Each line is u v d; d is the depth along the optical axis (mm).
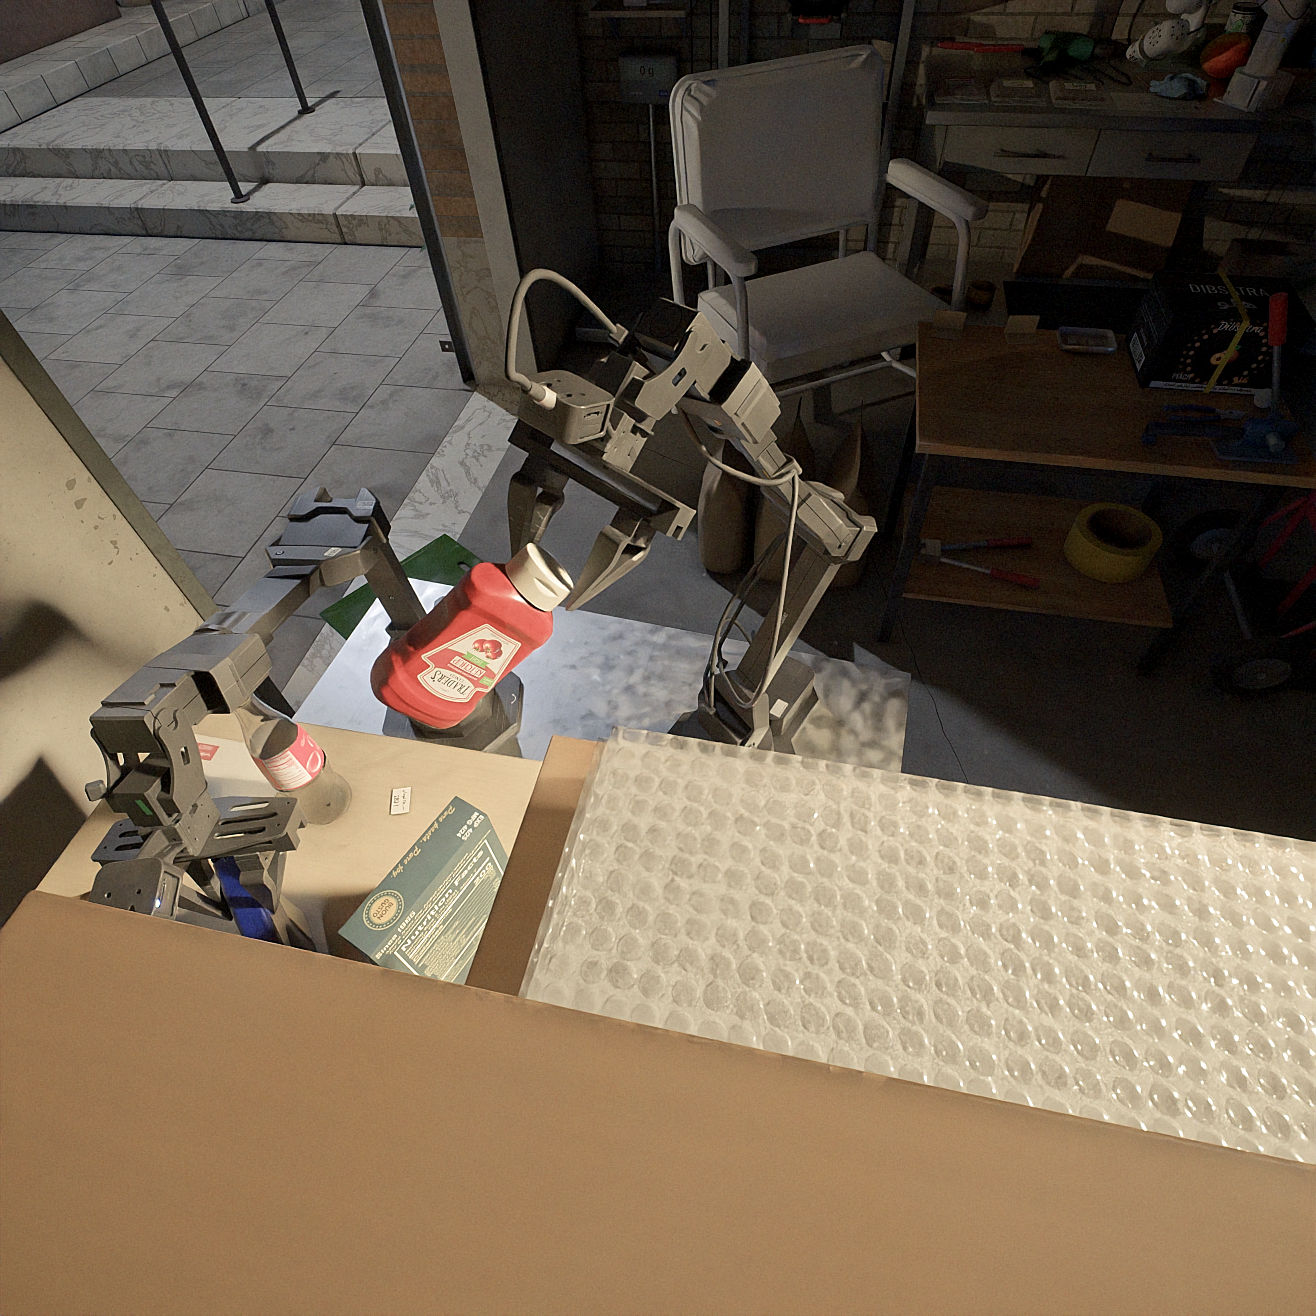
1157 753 1811
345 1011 100
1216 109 2184
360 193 3862
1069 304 2847
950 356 1736
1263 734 1831
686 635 1250
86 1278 83
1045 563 1947
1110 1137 87
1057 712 1897
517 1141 90
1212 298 1540
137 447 2801
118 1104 94
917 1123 89
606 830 332
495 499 2517
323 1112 92
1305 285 2656
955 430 1559
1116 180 2774
